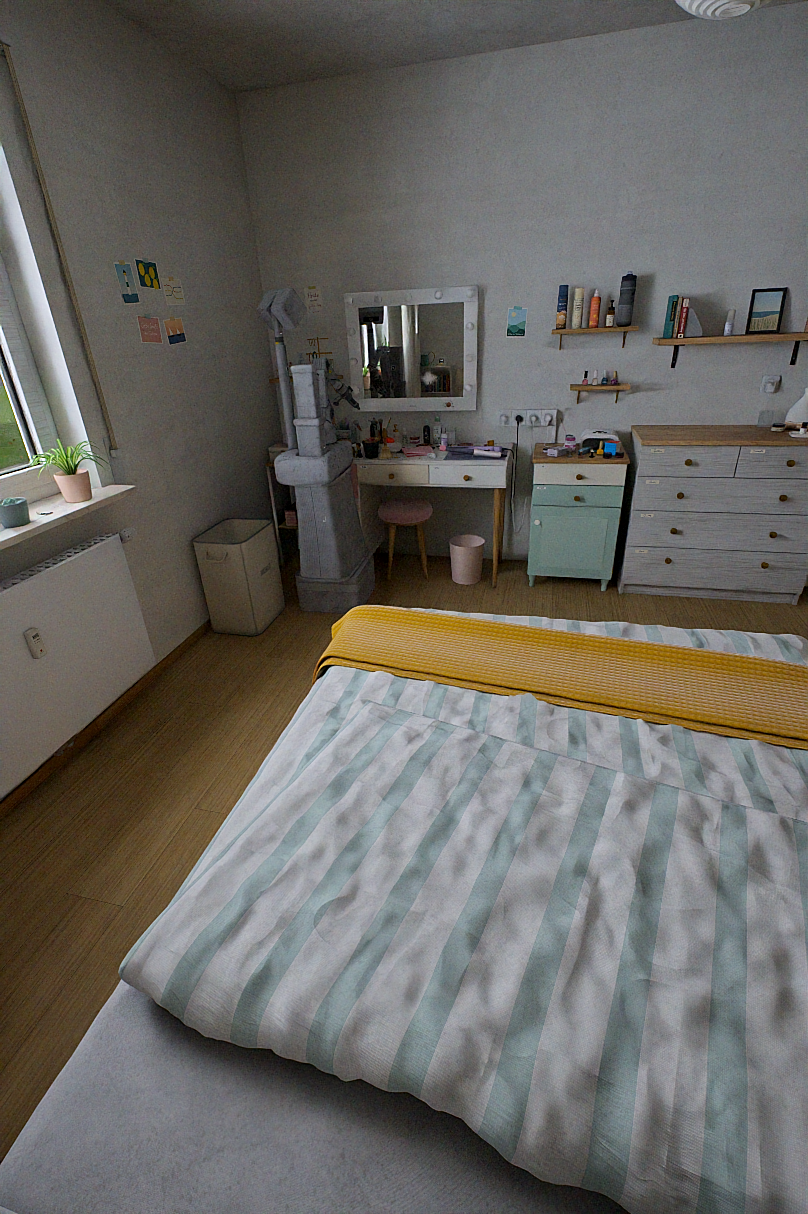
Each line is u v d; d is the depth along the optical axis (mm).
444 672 1493
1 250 1866
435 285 3059
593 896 876
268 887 917
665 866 921
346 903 886
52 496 2114
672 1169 606
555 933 820
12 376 1938
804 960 779
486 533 3632
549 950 799
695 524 2870
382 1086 694
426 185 2864
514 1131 632
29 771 1841
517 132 2682
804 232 2595
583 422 3191
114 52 2109
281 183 3017
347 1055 707
